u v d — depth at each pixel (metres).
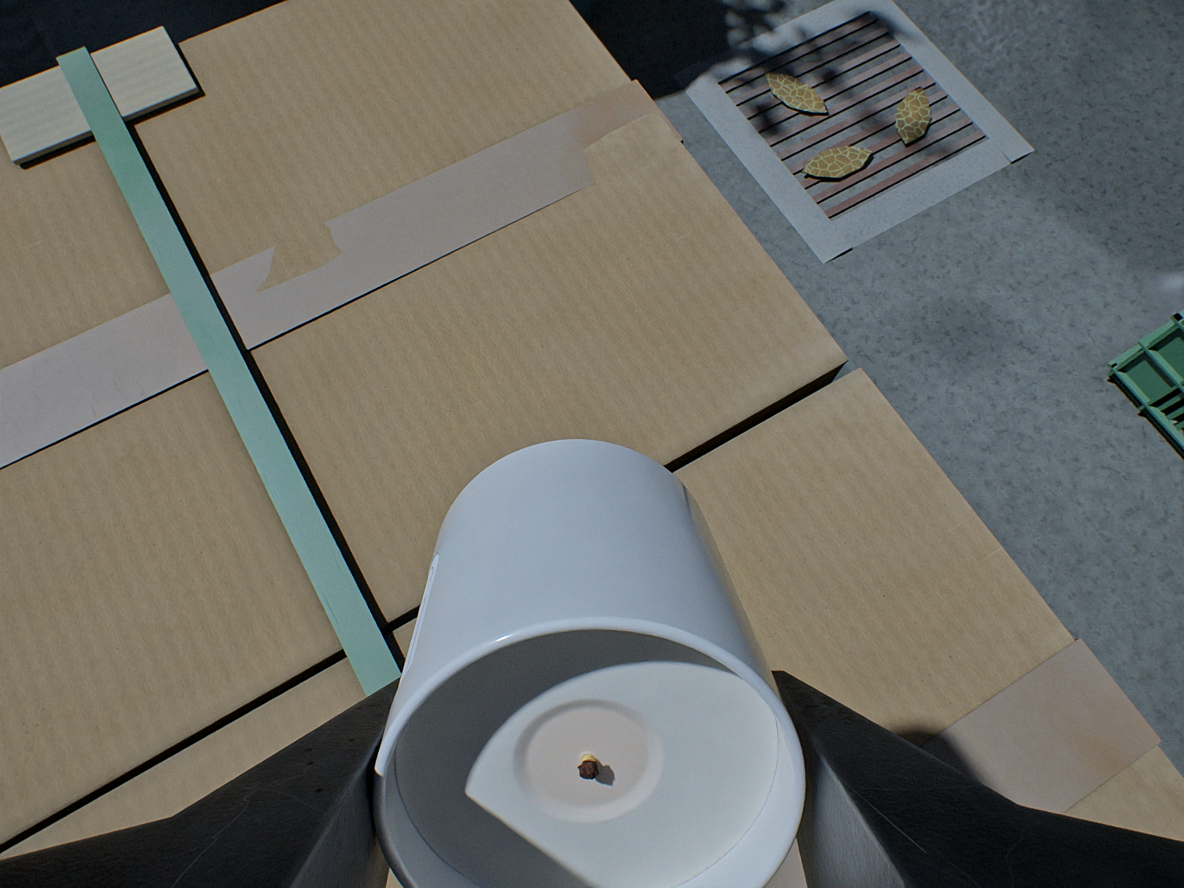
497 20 0.474
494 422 0.385
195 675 0.343
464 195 0.429
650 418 0.387
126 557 0.360
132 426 0.382
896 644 0.352
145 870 0.076
